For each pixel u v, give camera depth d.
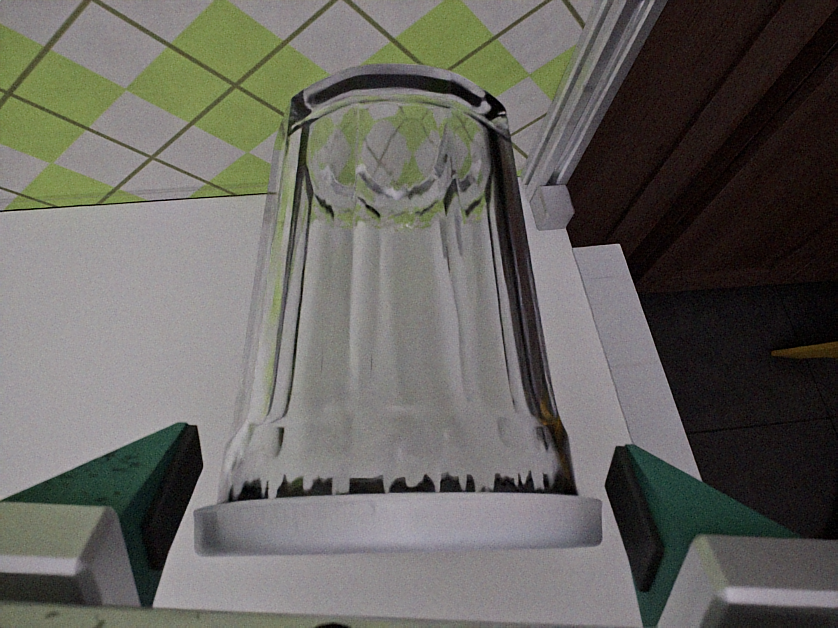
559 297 0.350
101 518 0.095
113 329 0.311
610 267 0.366
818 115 0.697
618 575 0.291
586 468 0.311
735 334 1.190
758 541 0.098
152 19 0.245
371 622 0.082
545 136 0.341
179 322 0.317
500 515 0.107
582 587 0.287
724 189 0.810
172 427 0.128
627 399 0.332
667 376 1.135
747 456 1.088
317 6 0.253
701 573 0.096
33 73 0.258
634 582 0.124
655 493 0.116
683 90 0.642
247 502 0.111
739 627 0.093
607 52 0.275
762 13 0.565
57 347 0.304
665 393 0.337
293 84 0.287
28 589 0.090
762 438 1.106
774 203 0.877
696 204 0.868
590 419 0.322
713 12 0.556
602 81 0.298
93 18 0.241
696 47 0.591
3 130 0.283
